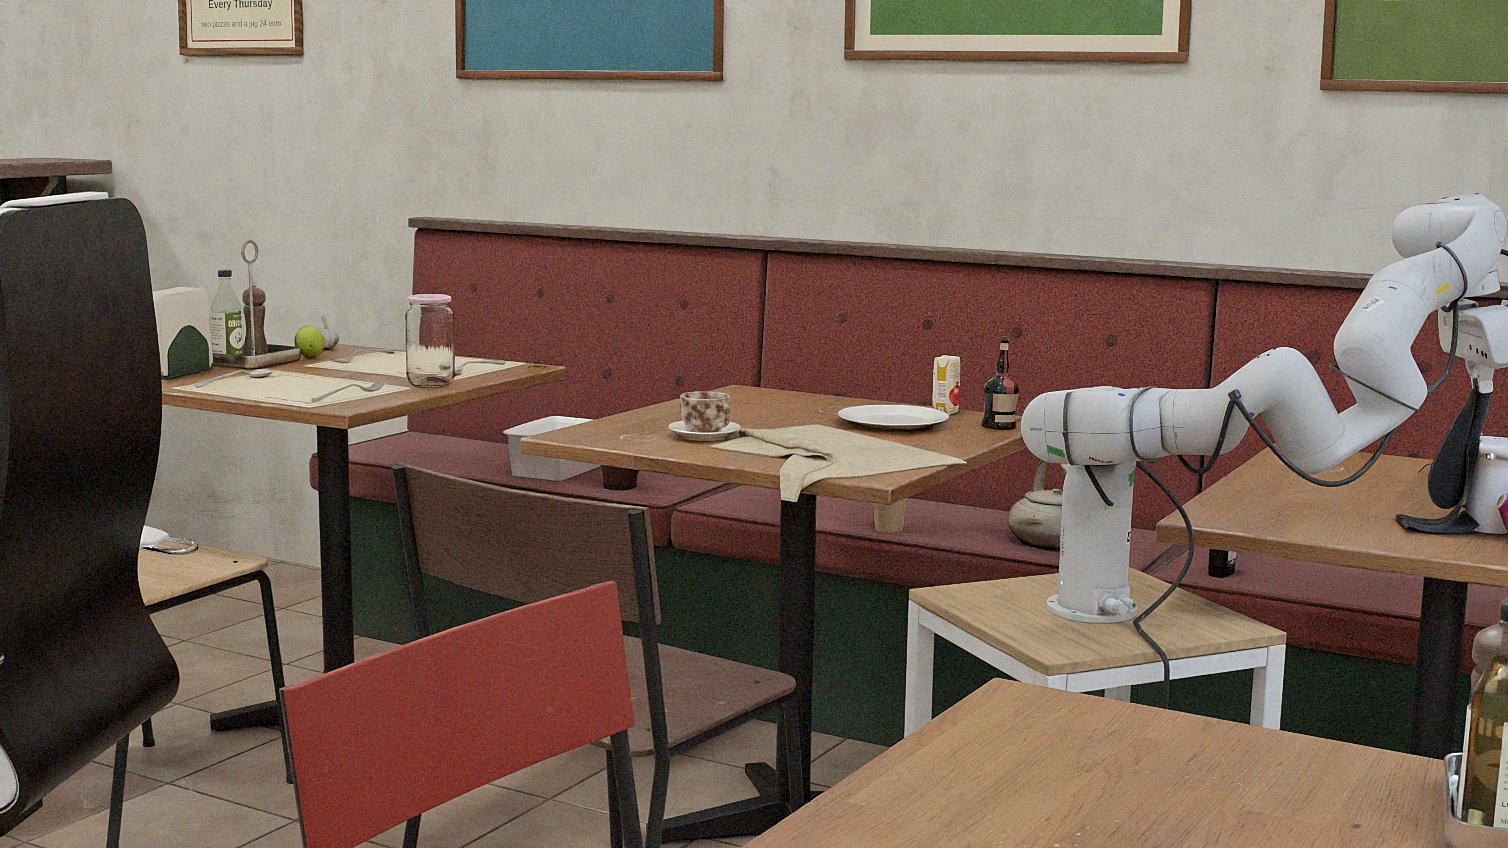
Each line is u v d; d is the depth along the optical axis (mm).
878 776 1557
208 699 3943
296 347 3885
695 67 4209
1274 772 1576
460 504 2491
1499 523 2463
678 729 2508
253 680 4076
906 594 3653
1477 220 2271
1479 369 2419
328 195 4833
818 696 3792
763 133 4151
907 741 1643
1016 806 1494
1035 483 3665
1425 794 1527
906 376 3962
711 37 4176
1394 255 3499
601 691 1944
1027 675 2307
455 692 1785
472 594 4221
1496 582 2296
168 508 5323
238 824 3275
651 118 4294
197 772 3520
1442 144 3424
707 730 2536
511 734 1845
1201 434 2245
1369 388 2192
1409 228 2351
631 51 4289
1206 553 3527
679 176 4279
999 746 1633
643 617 2349
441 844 3207
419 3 4587
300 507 5053
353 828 1651
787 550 3187
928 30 3908
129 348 2389
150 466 2501
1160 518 3700
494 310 4505
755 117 4155
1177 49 3646
